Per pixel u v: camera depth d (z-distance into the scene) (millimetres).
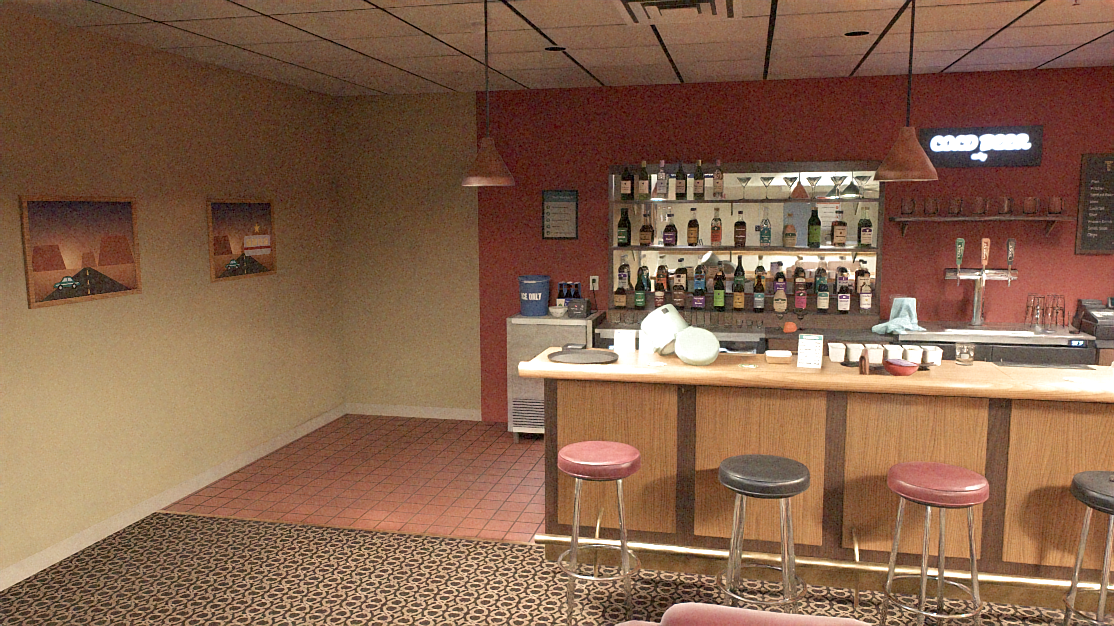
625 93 6387
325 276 6851
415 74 5843
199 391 5304
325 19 4114
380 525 4692
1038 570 3703
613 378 3669
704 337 3859
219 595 3857
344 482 5432
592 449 3548
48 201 4122
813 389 3488
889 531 3816
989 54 5175
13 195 3939
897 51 5049
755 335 5764
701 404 3942
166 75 4944
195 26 4267
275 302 6134
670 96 6313
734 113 6223
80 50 4312
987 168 5881
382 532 4591
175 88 5023
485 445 6259
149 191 4824
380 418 7081
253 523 4735
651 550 3874
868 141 6036
